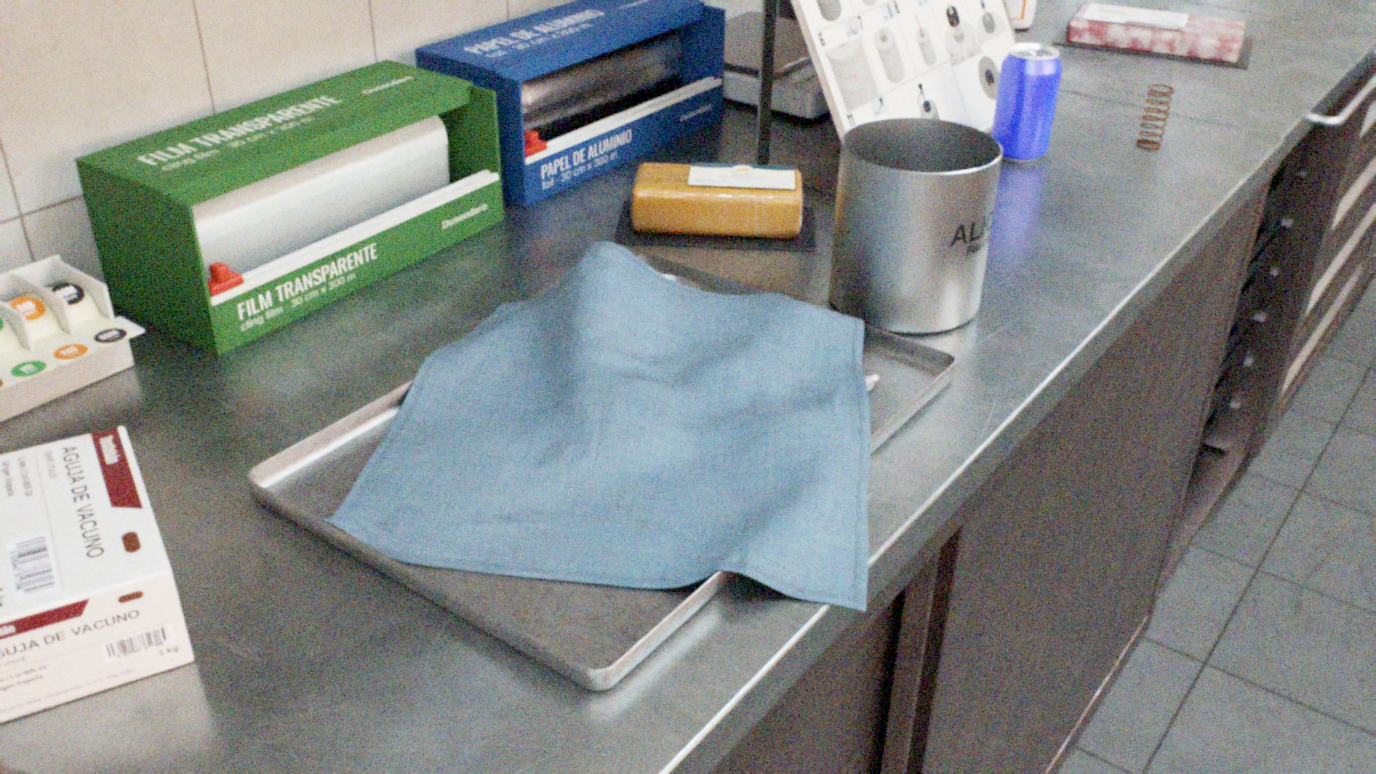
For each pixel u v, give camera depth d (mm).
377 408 974
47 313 999
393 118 1178
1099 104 1645
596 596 810
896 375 1050
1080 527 1351
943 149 1153
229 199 1085
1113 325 1162
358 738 708
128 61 1112
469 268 1211
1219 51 1801
